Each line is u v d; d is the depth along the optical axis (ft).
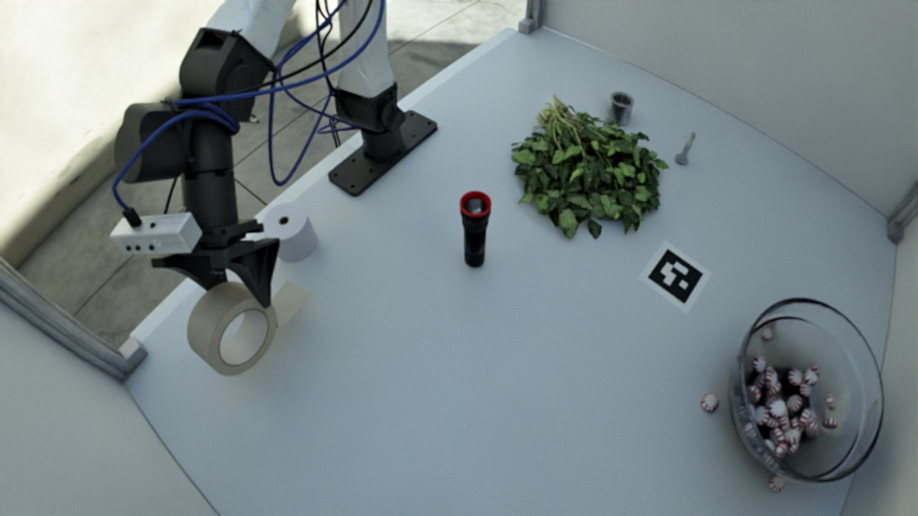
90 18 4.554
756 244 2.115
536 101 2.692
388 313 1.957
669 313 1.926
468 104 2.680
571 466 1.597
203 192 1.328
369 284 2.034
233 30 1.171
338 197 2.308
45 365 1.123
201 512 1.366
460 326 1.920
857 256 2.060
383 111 2.037
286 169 6.082
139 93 5.930
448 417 1.714
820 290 1.955
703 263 2.060
